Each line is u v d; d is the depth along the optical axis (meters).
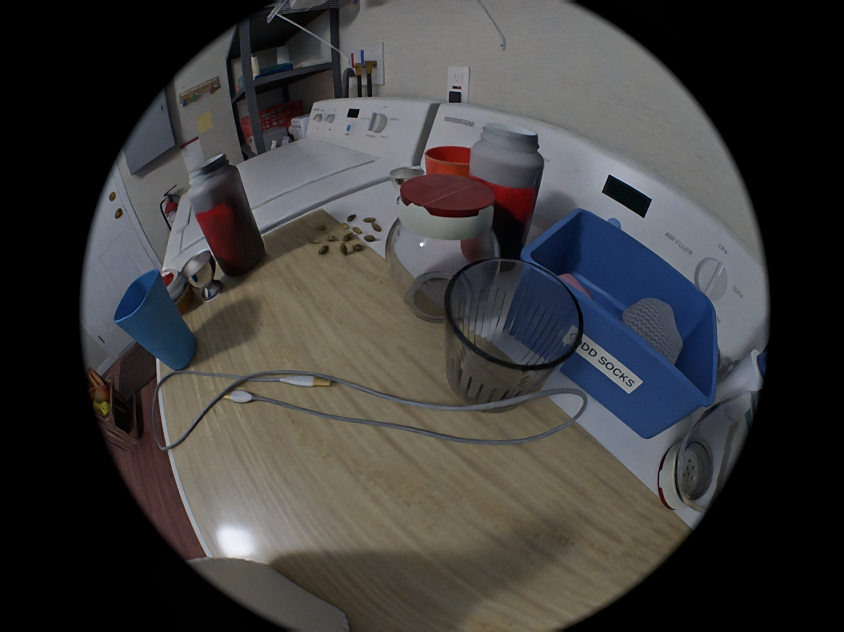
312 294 0.276
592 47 0.220
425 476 0.165
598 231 0.244
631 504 0.130
